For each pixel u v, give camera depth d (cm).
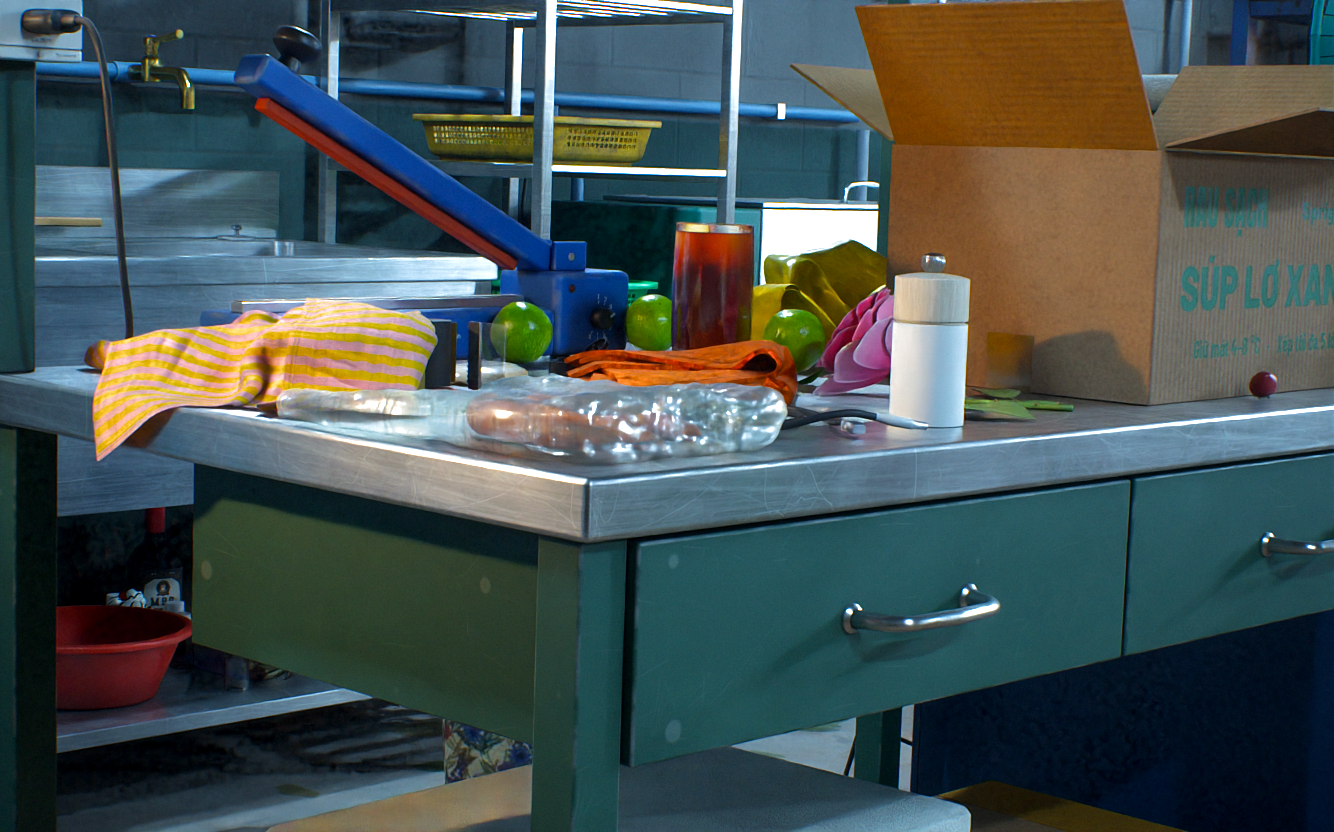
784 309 214.9
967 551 163.3
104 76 173.9
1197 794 249.5
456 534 151.7
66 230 382.4
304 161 417.3
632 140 396.0
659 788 199.0
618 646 140.4
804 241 438.2
